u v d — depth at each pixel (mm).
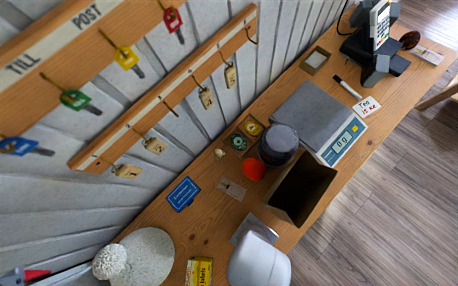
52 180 345
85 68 236
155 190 715
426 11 1861
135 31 249
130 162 479
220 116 708
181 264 650
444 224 1335
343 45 785
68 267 638
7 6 184
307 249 1383
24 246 411
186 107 509
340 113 679
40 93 220
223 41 386
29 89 210
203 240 664
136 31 250
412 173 1451
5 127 219
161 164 624
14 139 209
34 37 186
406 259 1301
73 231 516
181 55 366
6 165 280
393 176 1460
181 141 602
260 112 783
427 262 1284
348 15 877
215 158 732
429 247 1307
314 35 834
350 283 1296
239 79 604
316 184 546
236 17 385
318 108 694
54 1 198
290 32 657
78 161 329
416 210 1377
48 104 233
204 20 349
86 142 345
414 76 751
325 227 1411
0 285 254
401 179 1447
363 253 1337
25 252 425
